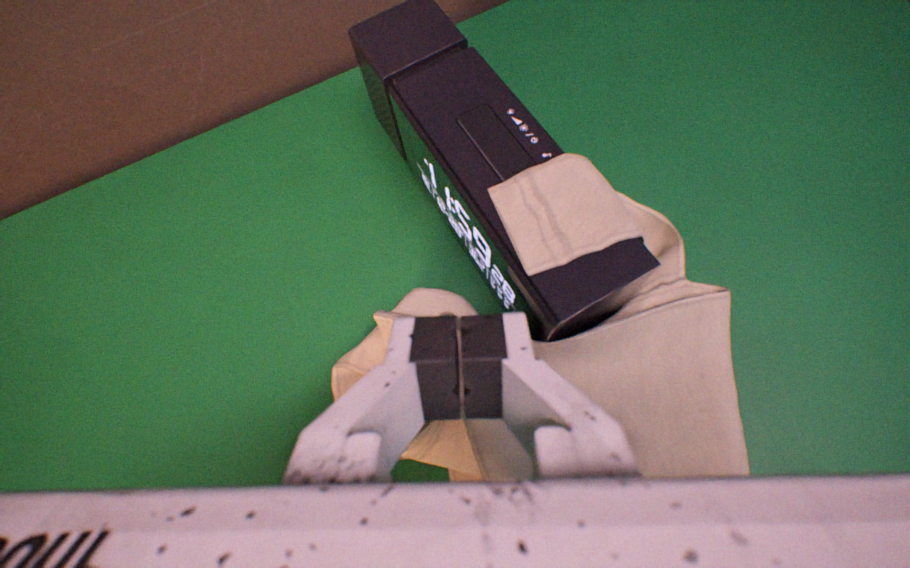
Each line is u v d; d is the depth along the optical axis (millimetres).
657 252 228
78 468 219
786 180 245
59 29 270
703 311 198
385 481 68
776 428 198
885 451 191
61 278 263
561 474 60
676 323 199
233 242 261
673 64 284
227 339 238
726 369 201
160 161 291
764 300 220
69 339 246
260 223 265
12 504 54
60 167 344
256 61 343
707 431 189
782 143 254
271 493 53
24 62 276
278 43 339
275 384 226
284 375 227
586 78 286
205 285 252
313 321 237
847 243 228
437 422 139
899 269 220
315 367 228
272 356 232
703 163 254
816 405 200
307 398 222
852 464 190
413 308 221
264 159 284
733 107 267
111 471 217
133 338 243
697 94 273
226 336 239
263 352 233
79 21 271
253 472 210
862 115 256
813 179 243
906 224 229
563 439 64
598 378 202
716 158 254
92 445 222
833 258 225
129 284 257
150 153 369
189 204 275
